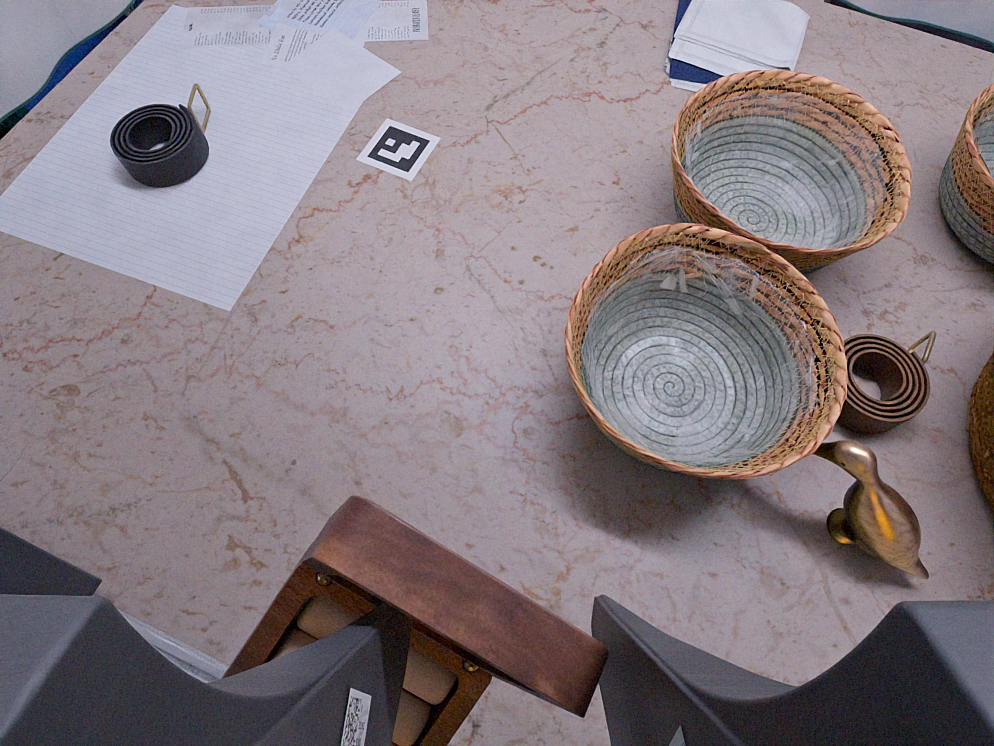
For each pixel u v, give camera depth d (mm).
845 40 756
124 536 487
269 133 666
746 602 479
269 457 517
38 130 660
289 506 501
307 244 607
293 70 705
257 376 547
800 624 474
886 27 769
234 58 712
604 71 720
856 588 486
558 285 595
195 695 52
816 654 465
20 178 632
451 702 166
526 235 619
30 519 490
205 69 704
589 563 489
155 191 629
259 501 502
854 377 563
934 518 511
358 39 730
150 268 590
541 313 582
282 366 552
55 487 501
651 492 514
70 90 686
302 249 604
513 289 592
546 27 749
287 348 559
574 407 543
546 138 674
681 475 520
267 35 729
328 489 507
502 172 652
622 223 628
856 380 562
